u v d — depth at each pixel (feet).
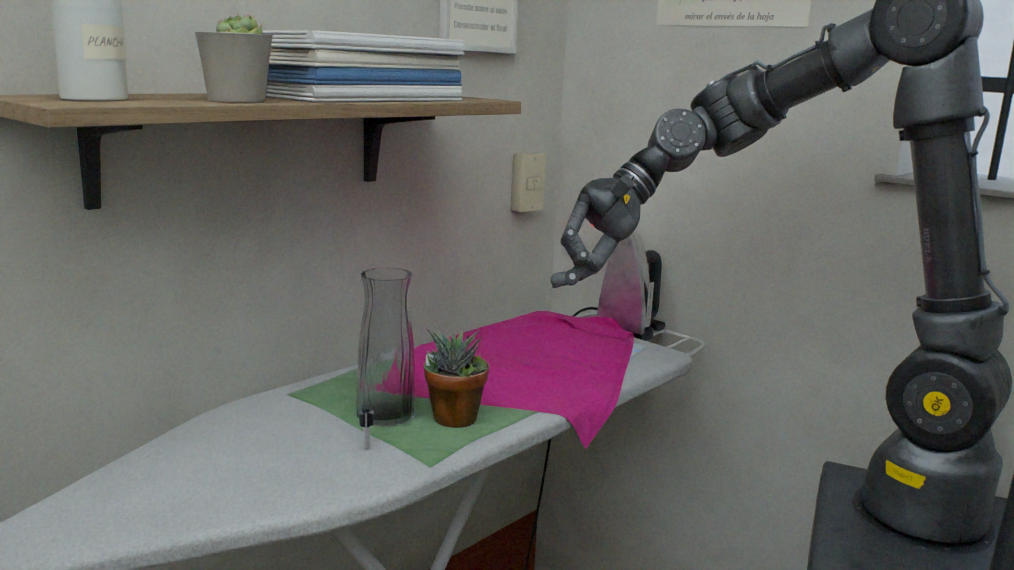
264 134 4.006
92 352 3.605
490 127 5.174
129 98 3.147
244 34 3.036
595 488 6.058
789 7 4.446
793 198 4.629
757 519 5.153
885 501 3.345
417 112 3.683
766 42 4.575
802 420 4.826
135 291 3.693
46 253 3.371
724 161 4.883
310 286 4.411
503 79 5.166
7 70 3.115
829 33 3.298
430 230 4.983
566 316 5.211
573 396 3.953
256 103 3.127
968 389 3.080
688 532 5.542
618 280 4.955
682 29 4.919
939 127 3.052
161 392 3.896
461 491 5.758
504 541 6.274
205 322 3.990
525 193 5.416
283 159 4.116
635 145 5.295
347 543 3.529
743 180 4.820
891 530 3.347
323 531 2.888
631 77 5.225
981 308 3.117
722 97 3.618
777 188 4.684
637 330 4.925
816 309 4.649
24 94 3.178
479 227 5.301
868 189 4.333
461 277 5.278
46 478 3.570
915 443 3.268
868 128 4.278
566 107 5.626
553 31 5.418
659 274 5.175
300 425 3.531
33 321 3.390
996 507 3.558
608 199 3.510
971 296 3.126
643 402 5.614
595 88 5.432
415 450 3.348
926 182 3.139
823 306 4.618
